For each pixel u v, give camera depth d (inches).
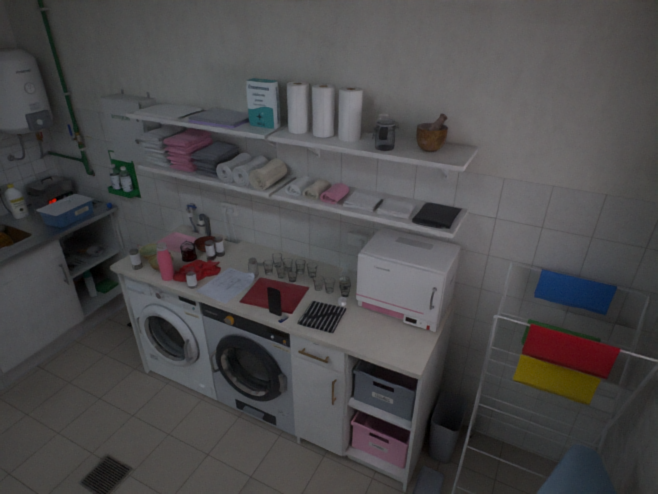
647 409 71.52
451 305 93.59
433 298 81.80
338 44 82.48
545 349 67.70
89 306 140.49
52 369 126.83
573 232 78.58
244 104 97.82
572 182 75.03
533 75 70.63
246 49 91.55
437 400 110.16
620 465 77.48
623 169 70.83
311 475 99.63
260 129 88.82
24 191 133.51
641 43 62.94
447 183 84.98
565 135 72.37
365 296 88.91
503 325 93.31
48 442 106.81
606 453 87.73
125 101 106.62
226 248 113.55
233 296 96.29
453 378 105.86
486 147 78.79
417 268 81.03
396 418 89.18
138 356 131.17
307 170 98.11
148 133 103.34
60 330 129.27
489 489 96.85
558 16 65.82
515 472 100.18
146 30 100.82
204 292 97.53
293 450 104.92
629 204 72.66
